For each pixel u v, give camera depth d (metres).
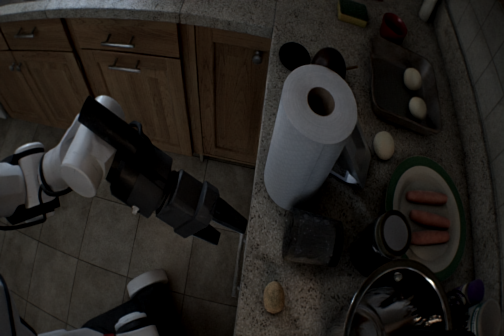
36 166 0.514
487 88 0.646
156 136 1.471
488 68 0.639
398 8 0.958
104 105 0.428
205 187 0.460
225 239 1.539
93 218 1.508
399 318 0.499
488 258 0.563
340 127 0.453
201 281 1.451
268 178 0.624
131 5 0.844
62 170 0.381
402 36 0.827
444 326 0.384
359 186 0.679
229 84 1.139
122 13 0.852
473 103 0.703
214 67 1.084
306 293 0.583
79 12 0.851
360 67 0.816
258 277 0.589
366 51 0.844
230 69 1.076
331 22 0.875
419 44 0.897
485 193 0.617
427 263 0.607
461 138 0.760
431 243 0.619
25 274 1.331
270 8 0.872
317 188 0.579
